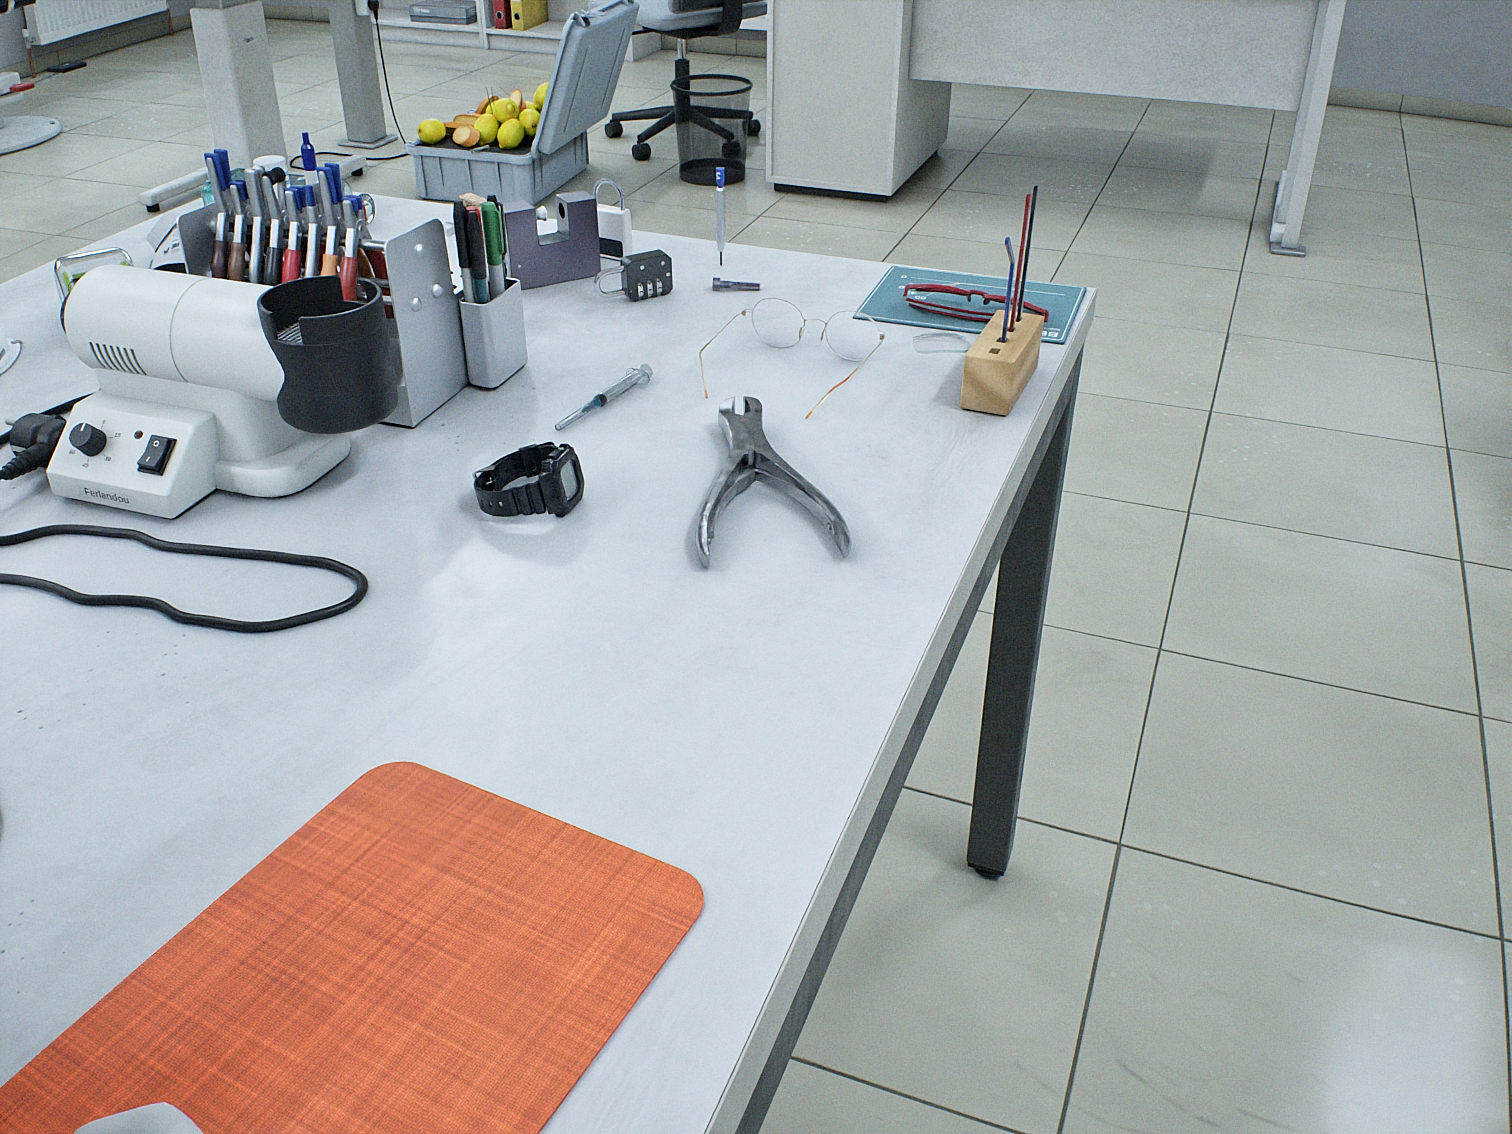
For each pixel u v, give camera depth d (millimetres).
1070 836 1721
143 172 4336
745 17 4385
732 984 570
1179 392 2884
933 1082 1407
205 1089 522
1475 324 3223
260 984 567
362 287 1050
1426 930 1583
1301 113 3589
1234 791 1796
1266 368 2992
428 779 678
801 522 906
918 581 842
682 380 1108
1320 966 1540
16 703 735
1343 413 2794
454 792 670
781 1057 625
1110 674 2017
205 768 689
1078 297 1261
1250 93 3632
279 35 6316
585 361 1141
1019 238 3772
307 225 1015
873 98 3916
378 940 588
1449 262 3604
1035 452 1116
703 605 818
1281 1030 1463
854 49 3868
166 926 597
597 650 777
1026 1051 1441
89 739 709
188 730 716
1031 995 1505
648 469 972
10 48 5575
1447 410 2808
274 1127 508
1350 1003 1493
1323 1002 1495
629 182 4249
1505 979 1516
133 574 848
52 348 1162
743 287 1286
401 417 1023
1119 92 3755
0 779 680
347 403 881
